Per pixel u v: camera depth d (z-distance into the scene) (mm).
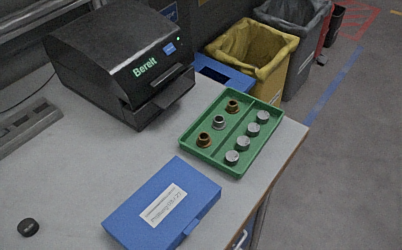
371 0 3074
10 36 797
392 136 1969
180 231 602
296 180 1739
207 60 1498
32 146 763
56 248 611
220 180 722
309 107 2105
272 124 832
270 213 1608
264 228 1556
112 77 684
